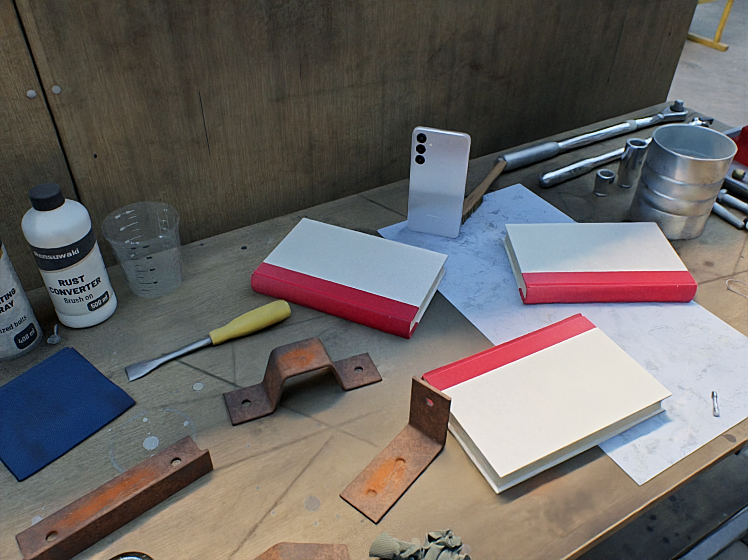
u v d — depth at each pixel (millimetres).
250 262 875
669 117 1225
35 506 585
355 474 615
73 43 717
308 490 601
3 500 590
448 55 997
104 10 714
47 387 690
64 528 564
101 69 747
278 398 659
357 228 942
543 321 786
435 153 846
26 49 696
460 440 643
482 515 583
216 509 585
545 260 836
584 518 581
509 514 584
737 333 773
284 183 972
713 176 862
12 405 670
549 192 1028
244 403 682
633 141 1011
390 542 522
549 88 1156
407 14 918
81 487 601
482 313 796
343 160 1006
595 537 567
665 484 610
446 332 770
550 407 643
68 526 566
